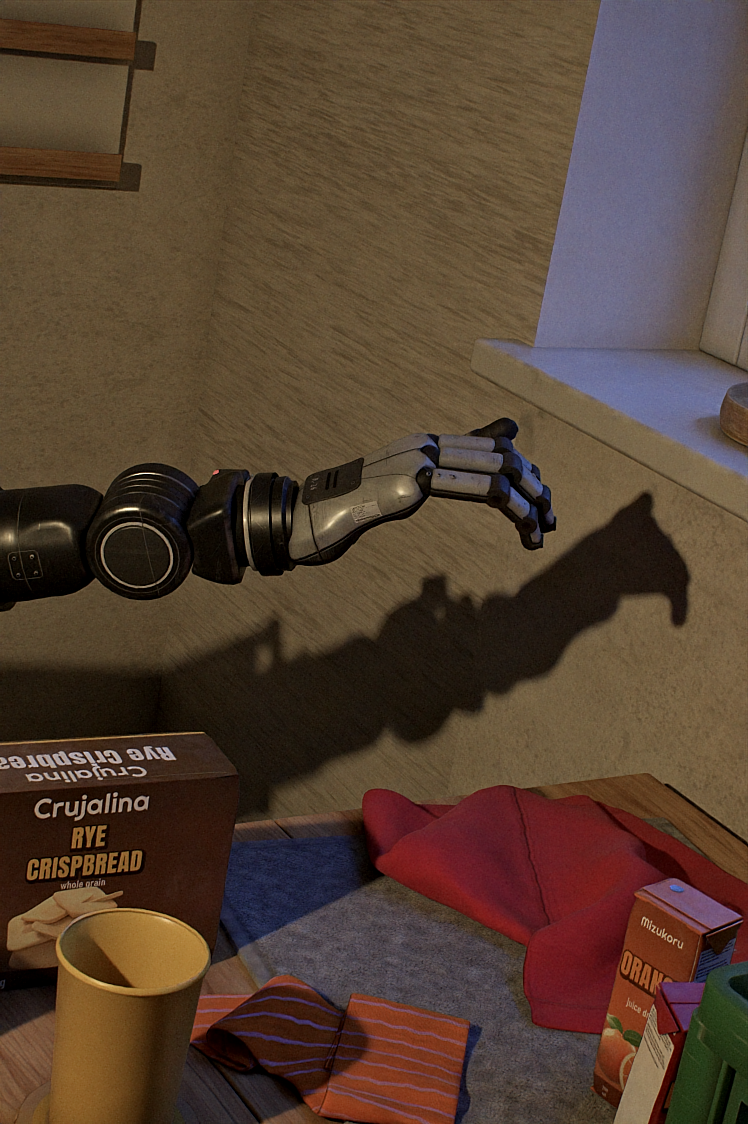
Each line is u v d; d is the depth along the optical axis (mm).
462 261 1678
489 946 1171
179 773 1059
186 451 2118
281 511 1242
